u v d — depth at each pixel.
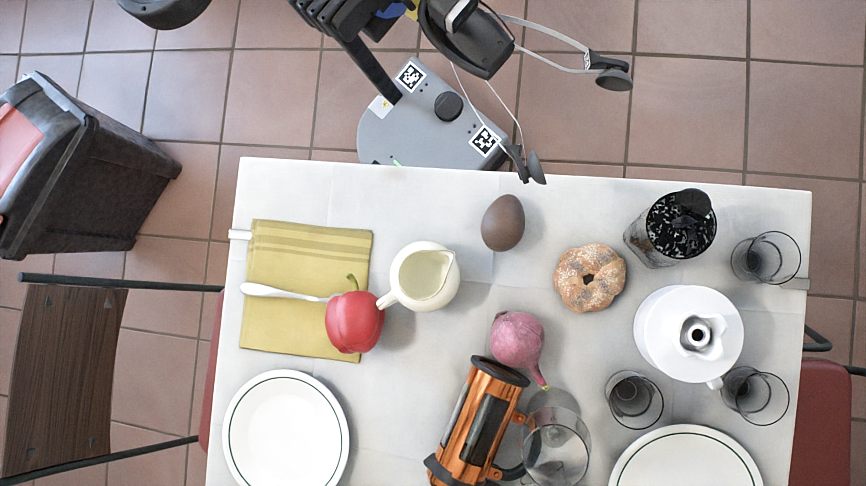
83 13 1.867
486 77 0.603
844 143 1.370
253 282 0.840
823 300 1.355
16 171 1.254
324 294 0.817
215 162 1.717
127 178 1.566
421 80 1.435
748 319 0.704
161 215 1.741
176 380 1.691
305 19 0.589
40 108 1.302
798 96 1.400
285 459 0.806
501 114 1.551
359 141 1.457
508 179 0.777
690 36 1.466
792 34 1.412
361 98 1.636
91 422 0.981
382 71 1.280
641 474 0.709
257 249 0.842
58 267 1.810
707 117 1.443
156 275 1.730
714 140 1.436
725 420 0.701
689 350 0.637
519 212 0.725
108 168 1.477
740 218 0.714
